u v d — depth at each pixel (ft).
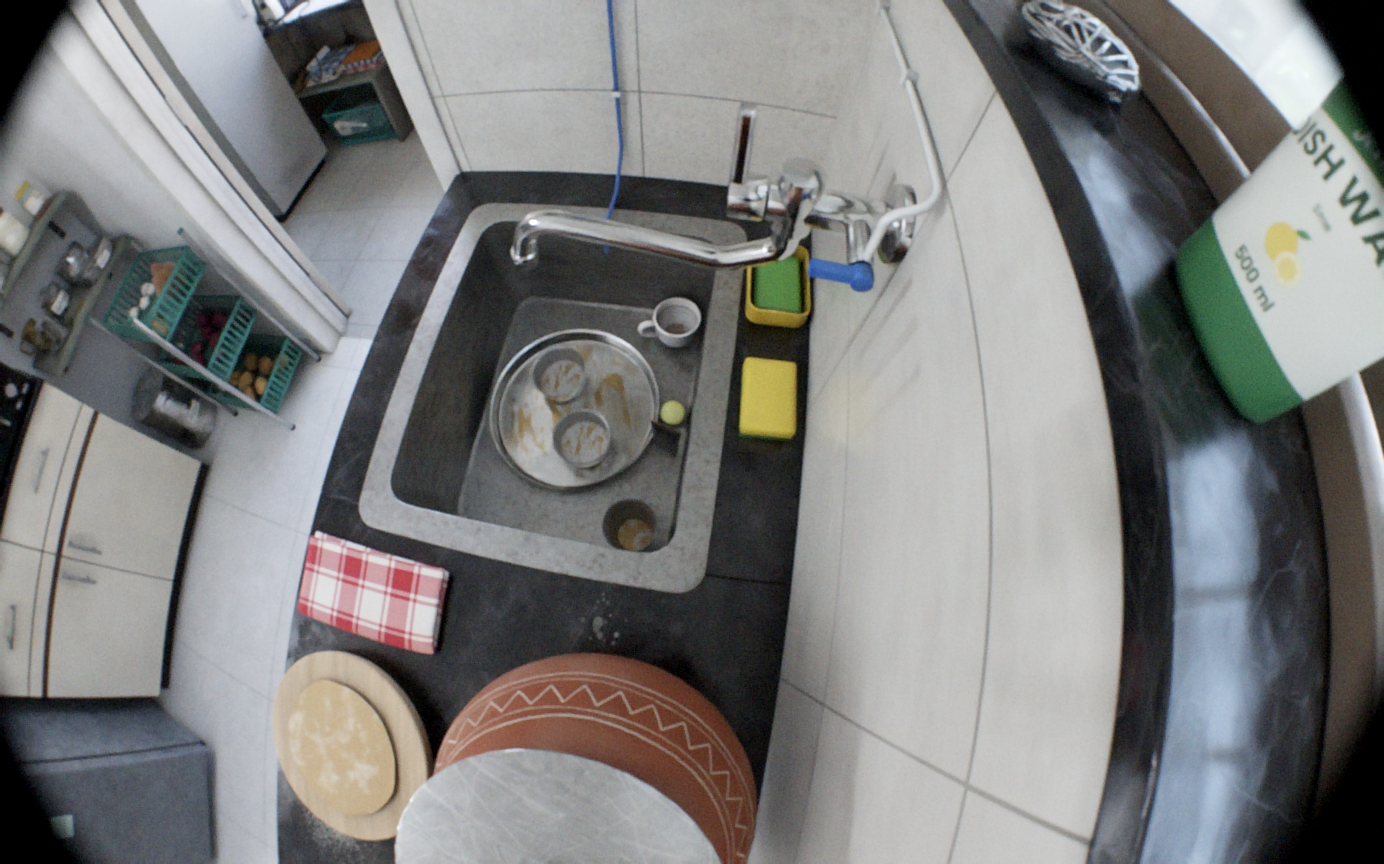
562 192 2.295
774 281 2.029
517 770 0.623
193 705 3.407
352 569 1.577
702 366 1.955
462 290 2.136
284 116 4.922
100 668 2.350
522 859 0.558
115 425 2.853
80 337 2.754
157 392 3.664
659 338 2.632
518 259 1.329
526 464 2.459
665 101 1.885
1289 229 0.173
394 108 5.892
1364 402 0.222
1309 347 0.181
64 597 2.060
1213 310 0.277
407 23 1.465
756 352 1.987
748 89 1.769
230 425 4.684
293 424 4.672
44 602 1.797
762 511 1.763
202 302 3.863
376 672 1.401
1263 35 0.229
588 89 1.851
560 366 2.641
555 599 1.636
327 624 1.546
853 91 1.532
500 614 1.609
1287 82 0.223
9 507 1.514
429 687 1.497
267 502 4.378
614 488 2.432
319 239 5.717
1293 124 0.241
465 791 0.602
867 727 0.792
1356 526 0.187
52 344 2.044
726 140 2.052
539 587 1.649
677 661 1.574
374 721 1.312
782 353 1.989
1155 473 0.270
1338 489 0.221
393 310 2.041
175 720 3.279
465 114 1.992
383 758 1.270
